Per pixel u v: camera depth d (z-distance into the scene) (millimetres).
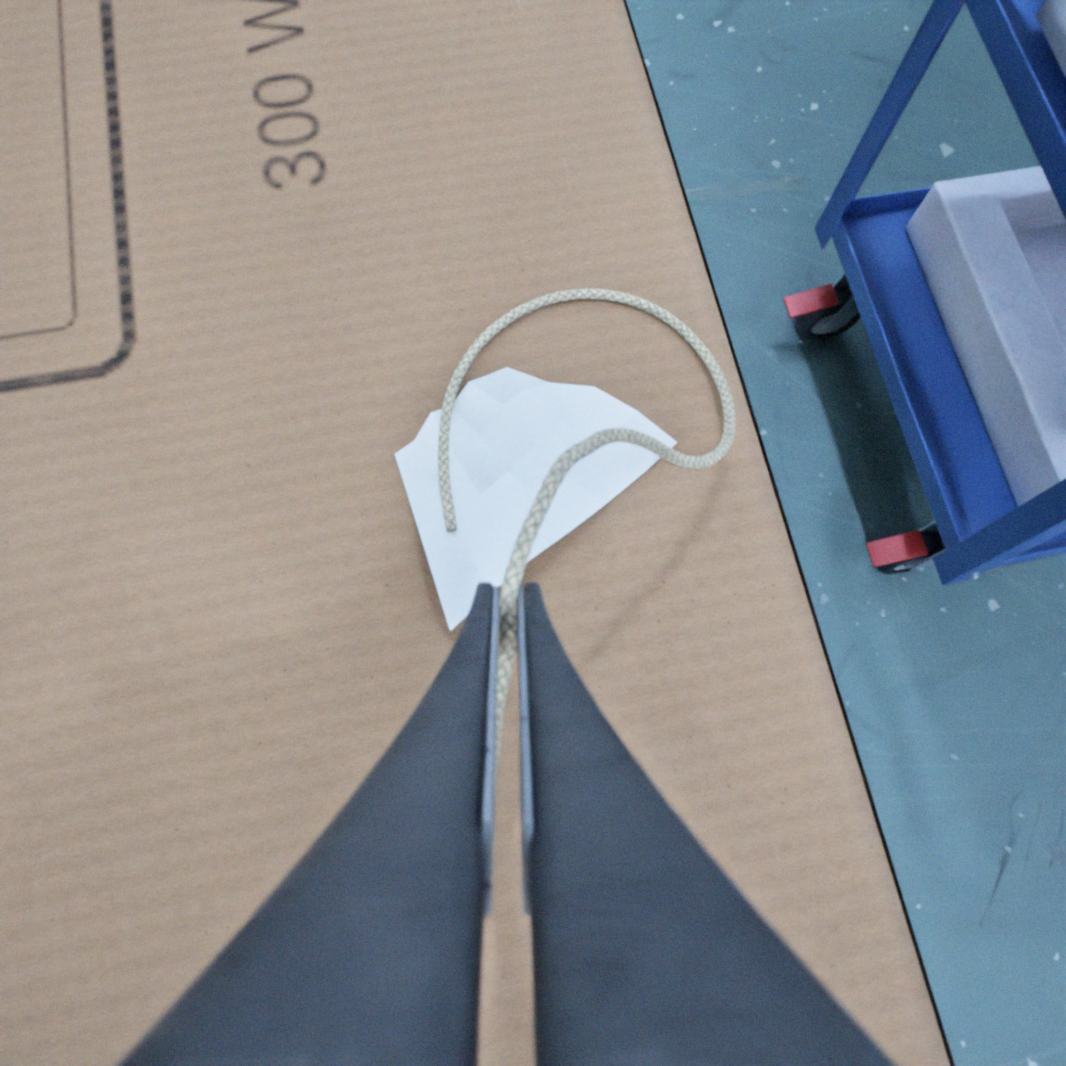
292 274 311
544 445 289
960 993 1048
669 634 276
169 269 309
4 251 309
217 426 292
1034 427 975
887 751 1135
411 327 306
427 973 85
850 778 264
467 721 129
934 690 1163
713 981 84
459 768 118
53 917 244
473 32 349
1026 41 798
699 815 259
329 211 320
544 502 179
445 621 275
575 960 87
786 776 263
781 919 251
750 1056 77
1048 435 965
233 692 265
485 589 177
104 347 299
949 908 1078
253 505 284
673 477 292
